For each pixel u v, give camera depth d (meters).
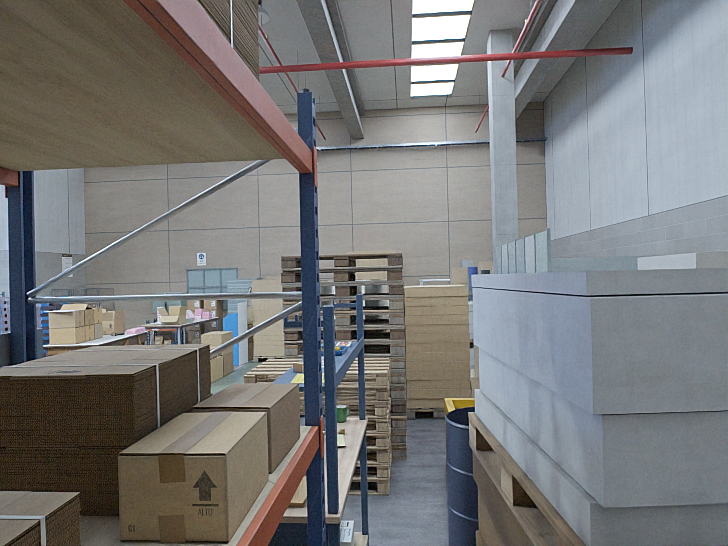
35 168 1.783
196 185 14.254
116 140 1.465
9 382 1.092
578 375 1.150
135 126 1.339
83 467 1.095
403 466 4.977
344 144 13.939
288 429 1.473
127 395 1.089
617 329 1.080
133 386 1.089
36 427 1.090
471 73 11.553
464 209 13.687
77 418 1.088
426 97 13.175
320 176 13.987
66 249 13.687
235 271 14.154
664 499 1.087
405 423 5.151
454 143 13.527
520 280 1.562
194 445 1.019
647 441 1.087
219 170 14.204
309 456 1.566
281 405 1.410
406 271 13.801
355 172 13.914
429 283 13.754
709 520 1.120
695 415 1.088
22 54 0.901
